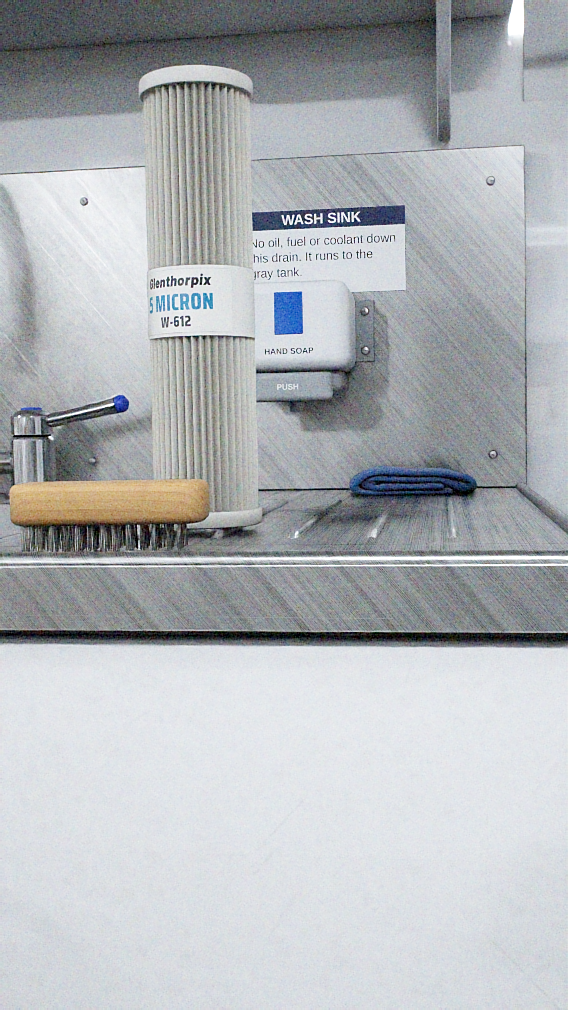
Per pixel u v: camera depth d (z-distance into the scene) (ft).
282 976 1.652
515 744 1.580
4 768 1.691
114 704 1.660
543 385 3.265
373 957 1.630
